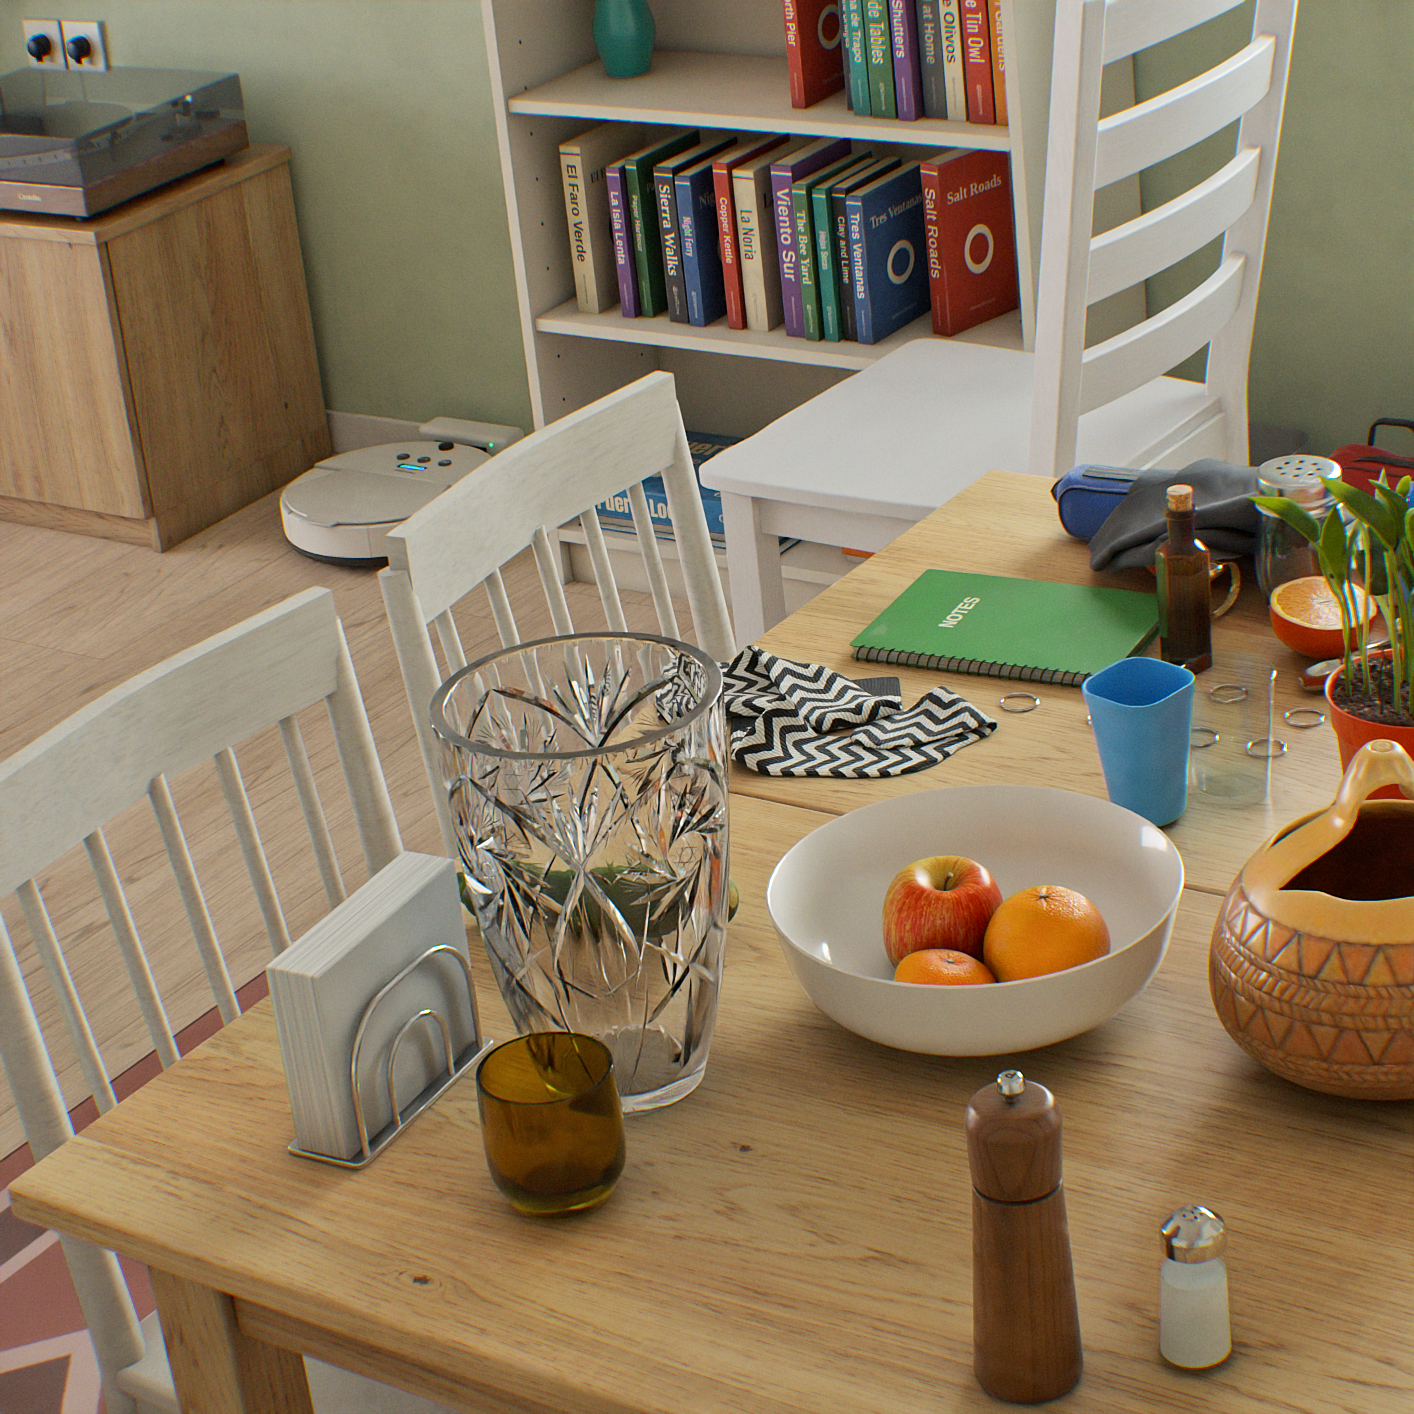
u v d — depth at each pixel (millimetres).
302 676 2305
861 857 2014
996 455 3562
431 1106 1904
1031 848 2023
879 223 4094
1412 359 4009
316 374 5034
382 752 4100
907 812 2023
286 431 4997
